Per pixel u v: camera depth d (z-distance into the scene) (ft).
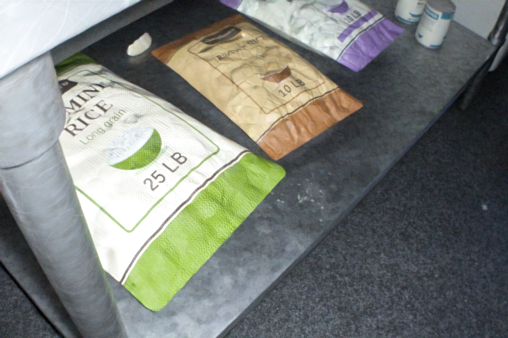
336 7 3.525
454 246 3.714
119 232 2.353
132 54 3.550
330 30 3.417
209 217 2.478
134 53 3.548
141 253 2.327
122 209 2.375
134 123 2.643
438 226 3.816
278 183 2.933
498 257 3.663
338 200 2.875
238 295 2.527
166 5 3.960
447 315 3.387
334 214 2.819
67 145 2.545
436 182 4.067
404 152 3.179
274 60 3.134
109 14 0.571
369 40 3.450
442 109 3.360
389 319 3.370
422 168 4.149
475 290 3.500
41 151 0.731
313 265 3.601
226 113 3.051
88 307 1.224
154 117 2.664
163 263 2.333
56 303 2.473
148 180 2.458
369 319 3.369
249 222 2.776
